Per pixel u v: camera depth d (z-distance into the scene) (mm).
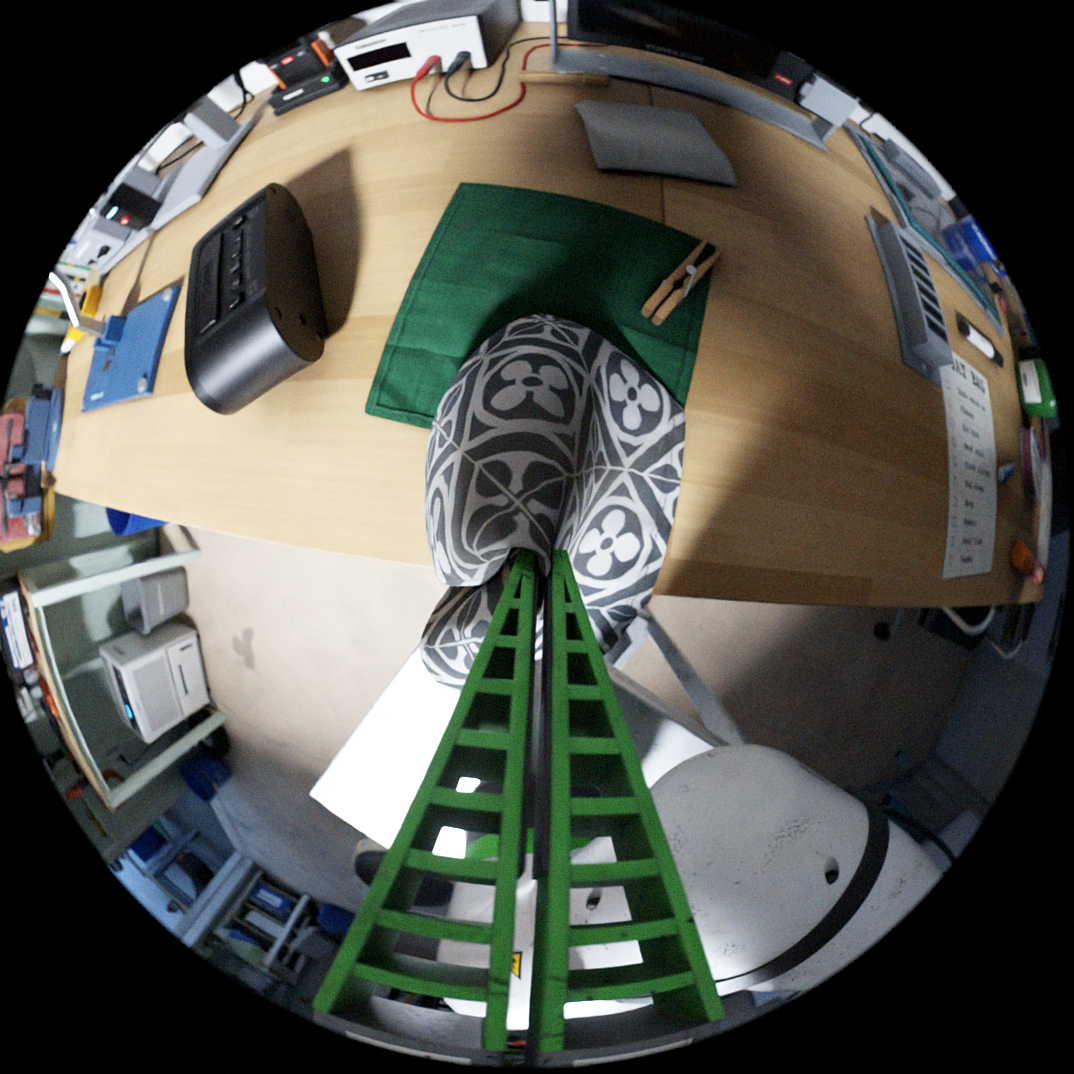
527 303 185
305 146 175
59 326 334
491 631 79
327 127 172
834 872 69
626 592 199
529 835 250
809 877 72
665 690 1136
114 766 621
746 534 194
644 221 177
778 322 180
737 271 178
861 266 167
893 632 986
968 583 184
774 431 187
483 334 189
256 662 1208
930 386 172
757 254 175
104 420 209
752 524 193
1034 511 161
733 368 185
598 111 159
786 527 192
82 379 208
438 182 180
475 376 150
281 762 1260
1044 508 153
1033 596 170
